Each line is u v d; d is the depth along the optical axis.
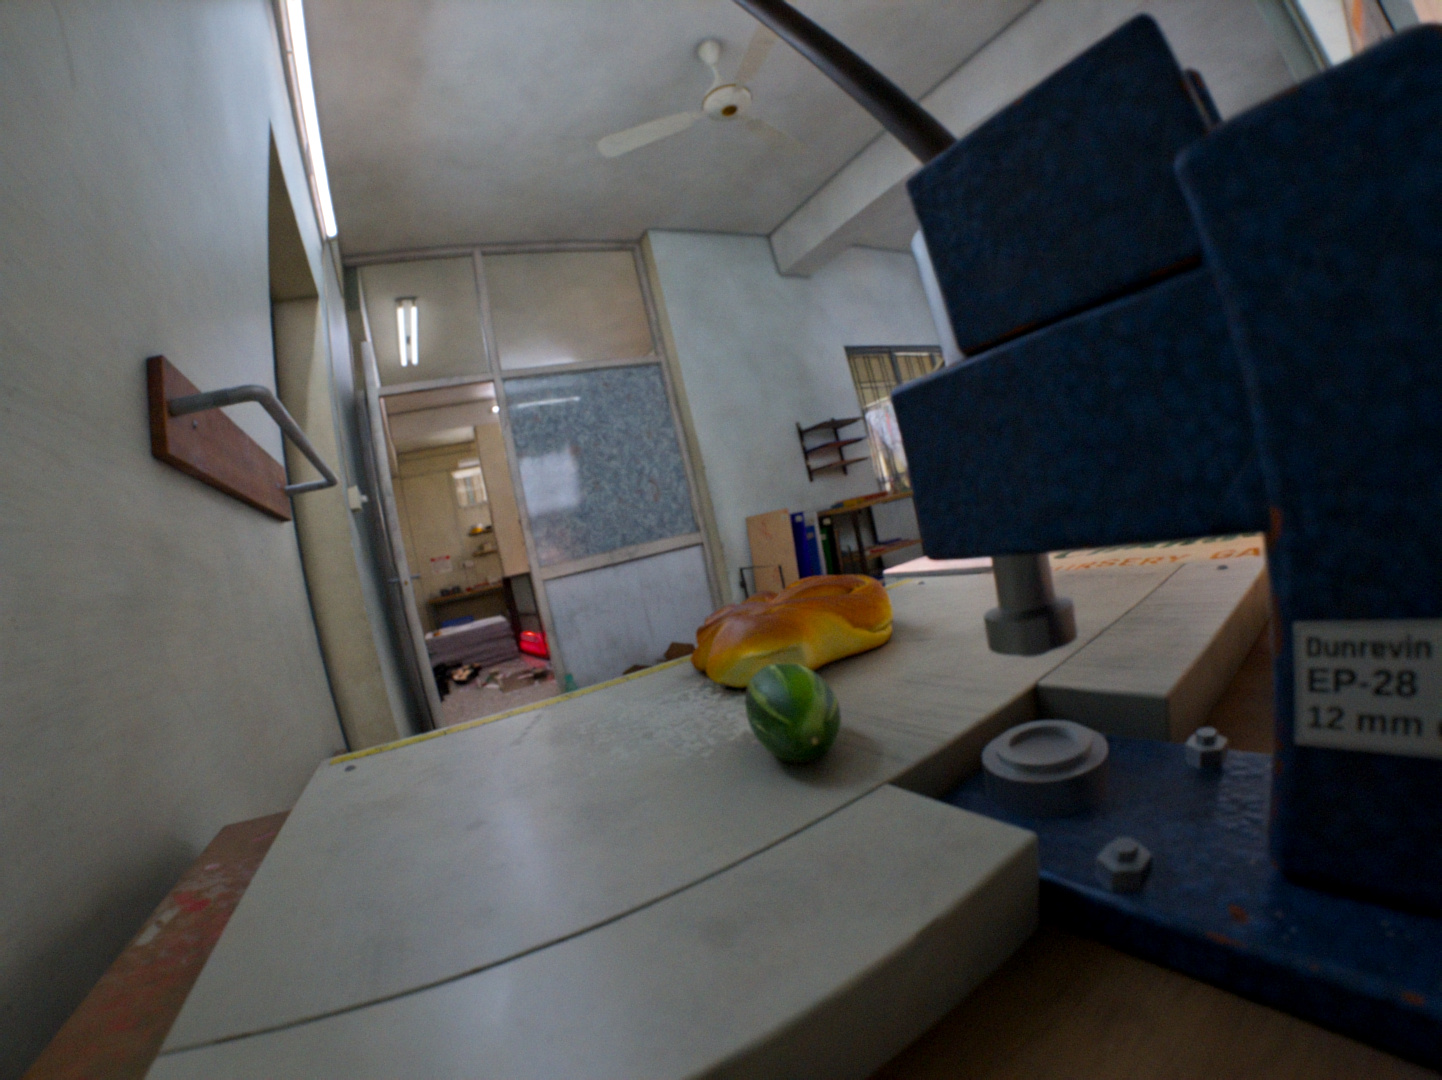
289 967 0.131
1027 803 0.168
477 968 0.130
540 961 0.131
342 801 0.277
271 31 0.937
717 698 0.351
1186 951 0.095
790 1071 0.095
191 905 0.223
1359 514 0.074
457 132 2.292
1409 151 0.051
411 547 7.962
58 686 0.226
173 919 0.208
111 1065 0.110
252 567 0.672
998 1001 0.114
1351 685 0.078
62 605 0.246
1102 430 0.128
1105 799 0.159
